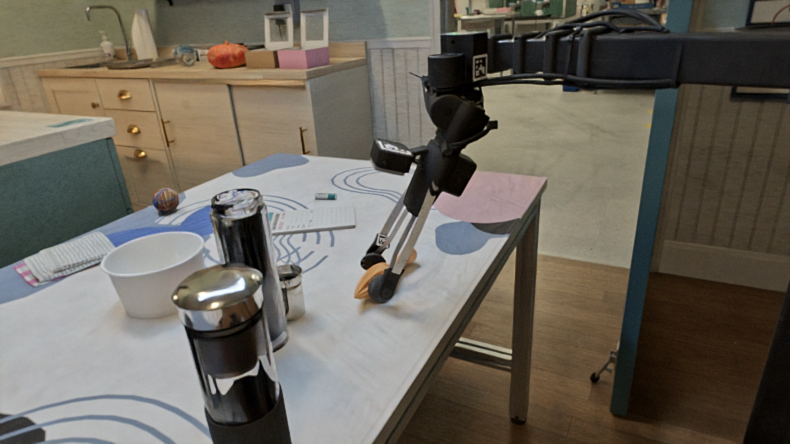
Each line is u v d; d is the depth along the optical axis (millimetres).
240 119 2326
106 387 593
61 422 545
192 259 729
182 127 2498
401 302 724
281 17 2238
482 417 1470
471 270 797
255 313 402
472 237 906
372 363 604
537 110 5308
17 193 1017
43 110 2919
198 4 2769
